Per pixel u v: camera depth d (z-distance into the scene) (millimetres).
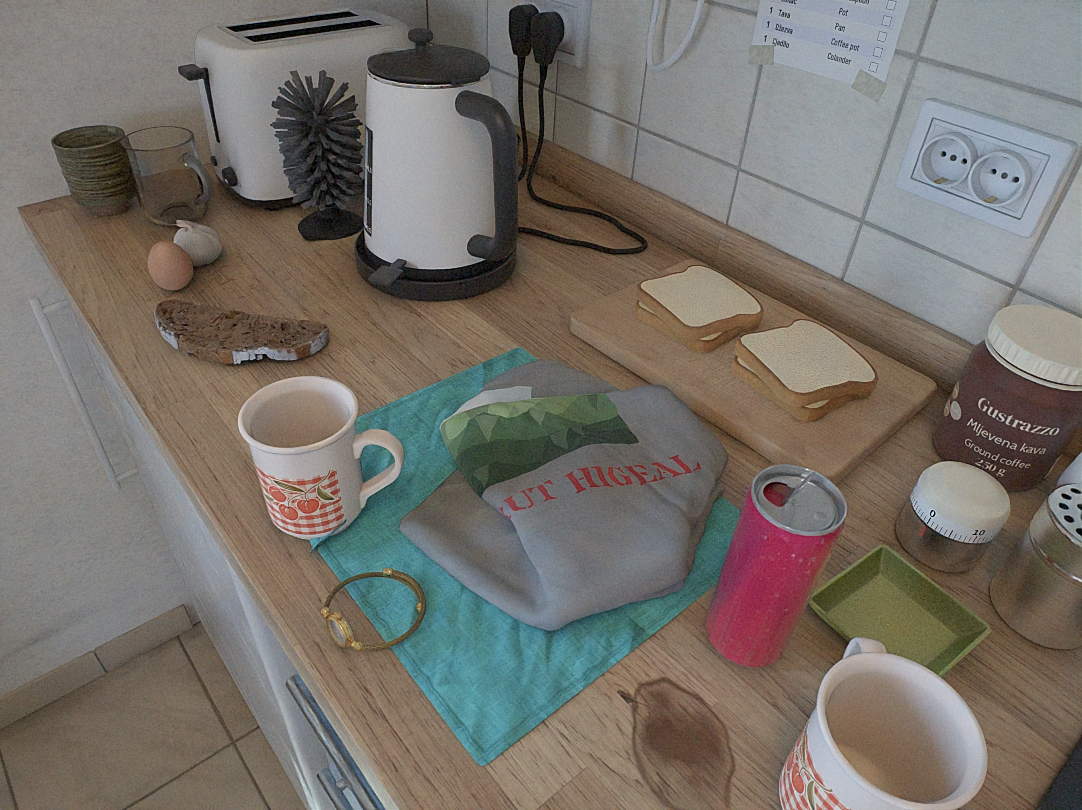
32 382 1033
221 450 594
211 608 1059
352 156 843
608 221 948
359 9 984
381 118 698
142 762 1266
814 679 462
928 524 518
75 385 992
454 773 407
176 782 1244
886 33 633
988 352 571
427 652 463
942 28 598
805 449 601
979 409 576
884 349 736
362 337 725
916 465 619
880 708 386
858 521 567
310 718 521
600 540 490
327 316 750
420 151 701
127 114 938
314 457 472
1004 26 563
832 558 538
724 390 657
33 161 896
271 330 705
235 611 791
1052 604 464
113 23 876
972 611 481
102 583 1287
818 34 679
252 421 493
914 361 715
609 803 399
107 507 1216
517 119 1063
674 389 665
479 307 776
